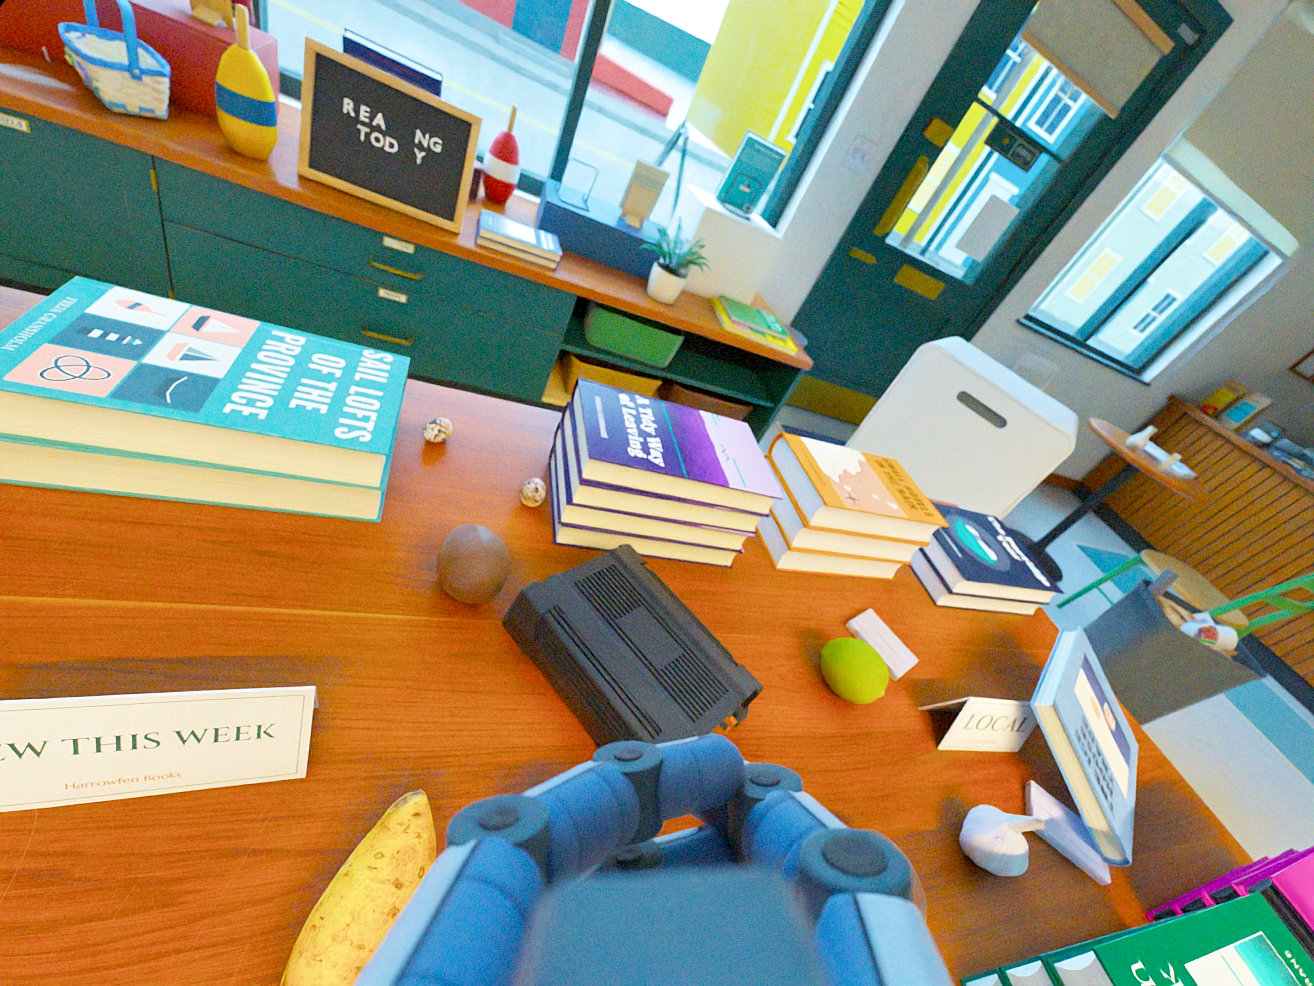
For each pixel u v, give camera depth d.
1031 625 0.871
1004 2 2.012
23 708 0.263
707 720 0.427
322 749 0.353
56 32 1.285
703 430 0.624
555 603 0.449
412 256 1.538
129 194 1.315
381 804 0.345
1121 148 2.483
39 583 0.357
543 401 2.027
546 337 1.797
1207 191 2.729
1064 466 4.145
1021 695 0.720
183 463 0.412
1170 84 2.337
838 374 3.062
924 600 0.790
